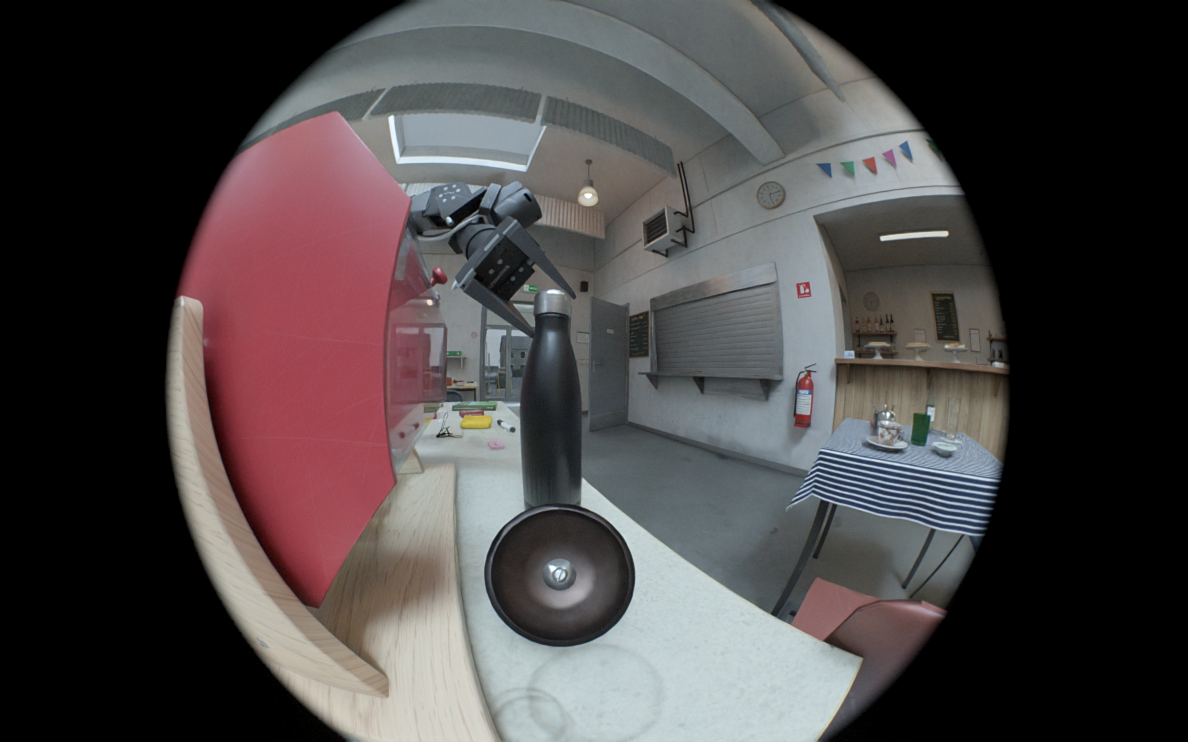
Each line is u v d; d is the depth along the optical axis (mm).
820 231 1464
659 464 2414
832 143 746
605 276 4969
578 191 3614
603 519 128
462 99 1109
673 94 1406
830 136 725
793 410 1832
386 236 55
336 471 51
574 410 255
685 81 860
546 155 2661
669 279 3315
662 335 3600
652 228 3074
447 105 1064
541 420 241
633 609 138
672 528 1302
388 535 158
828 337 1477
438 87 930
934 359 1040
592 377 3802
